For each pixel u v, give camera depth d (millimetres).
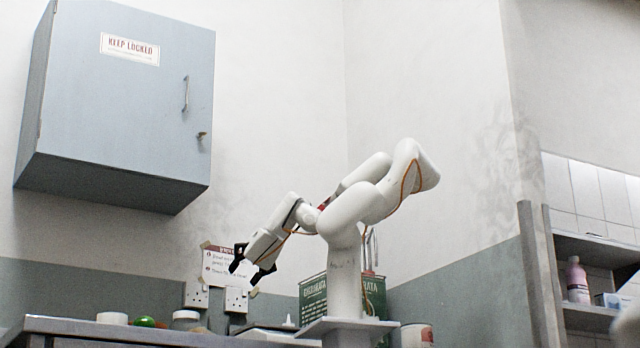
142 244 2860
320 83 3528
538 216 2498
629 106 4590
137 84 2713
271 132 3307
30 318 1993
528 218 2471
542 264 2432
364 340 2197
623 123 4505
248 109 3291
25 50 2905
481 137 2720
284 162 3285
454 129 2855
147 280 2822
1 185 2691
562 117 4261
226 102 3251
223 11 3408
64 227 2745
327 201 2570
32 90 2719
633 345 536
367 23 3530
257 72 3381
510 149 2585
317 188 3320
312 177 3327
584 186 4149
